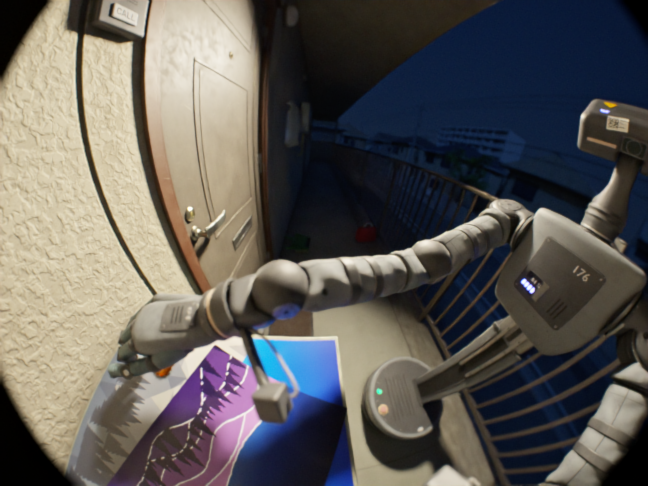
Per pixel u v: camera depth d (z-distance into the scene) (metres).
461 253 0.254
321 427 0.132
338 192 4.153
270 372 0.183
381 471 0.392
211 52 0.305
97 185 0.123
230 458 0.081
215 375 0.159
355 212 3.154
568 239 0.145
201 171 0.423
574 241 0.135
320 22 1.077
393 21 0.934
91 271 0.113
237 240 0.745
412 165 1.504
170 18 0.130
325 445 0.114
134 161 0.183
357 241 2.273
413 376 0.710
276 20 0.606
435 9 0.653
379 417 0.534
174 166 0.310
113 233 0.156
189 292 0.362
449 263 0.244
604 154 0.076
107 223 0.144
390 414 0.544
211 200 0.502
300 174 3.917
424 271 0.238
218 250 0.569
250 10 0.373
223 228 0.601
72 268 0.083
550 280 0.168
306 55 1.820
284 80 1.142
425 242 0.269
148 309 0.116
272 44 0.680
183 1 0.127
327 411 0.150
